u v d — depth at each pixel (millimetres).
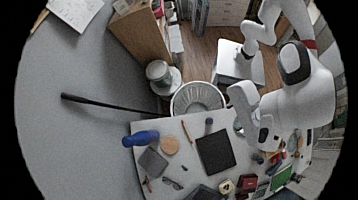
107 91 449
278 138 137
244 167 435
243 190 342
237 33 1430
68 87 216
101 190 231
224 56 763
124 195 341
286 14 95
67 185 96
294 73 90
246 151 454
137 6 372
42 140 74
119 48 562
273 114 136
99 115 374
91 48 321
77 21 165
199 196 420
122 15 372
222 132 489
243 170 432
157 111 1198
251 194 373
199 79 1346
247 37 463
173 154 510
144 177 499
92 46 325
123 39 529
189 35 1532
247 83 218
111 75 488
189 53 1451
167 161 505
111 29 416
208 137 495
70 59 211
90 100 302
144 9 362
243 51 604
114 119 476
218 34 1467
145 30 510
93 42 326
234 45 773
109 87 467
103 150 346
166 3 1060
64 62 183
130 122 579
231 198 395
